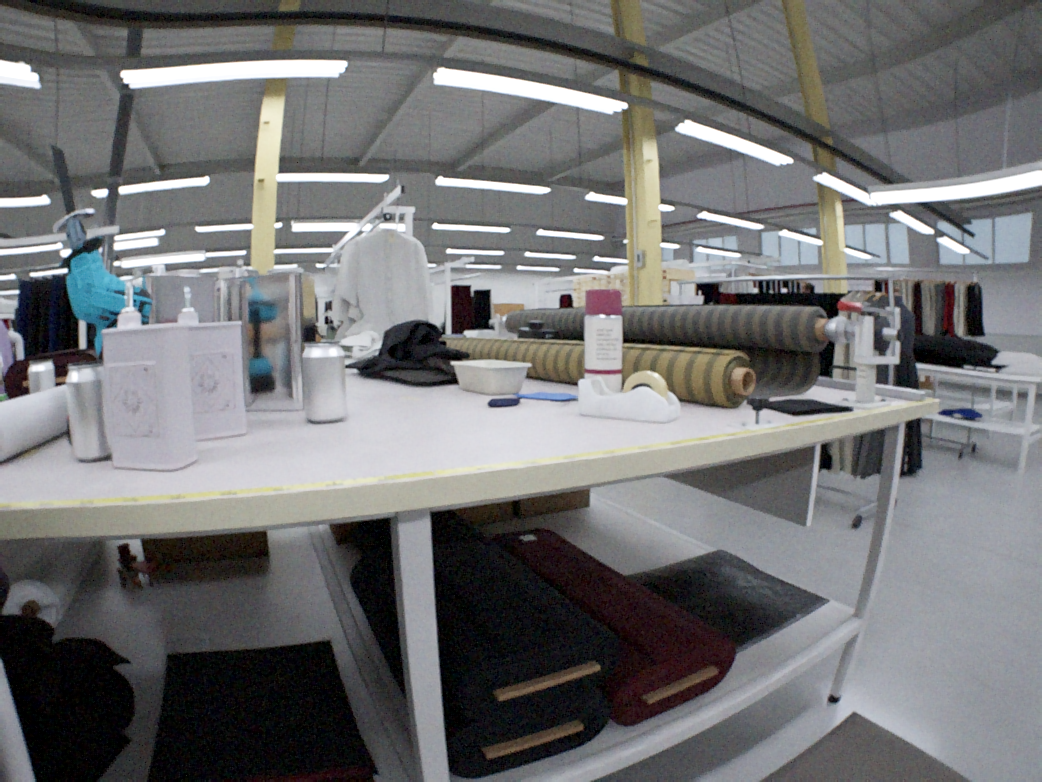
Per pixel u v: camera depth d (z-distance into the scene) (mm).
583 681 862
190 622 1269
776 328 1130
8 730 363
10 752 363
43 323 3449
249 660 1033
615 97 3954
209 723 795
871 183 10922
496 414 915
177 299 785
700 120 4362
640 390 831
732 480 1759
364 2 3511
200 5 3035
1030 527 2179
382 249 3590
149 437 532
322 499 502
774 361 1282
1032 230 7550
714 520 2930
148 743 766
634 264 5098
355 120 13635
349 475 549
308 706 910
